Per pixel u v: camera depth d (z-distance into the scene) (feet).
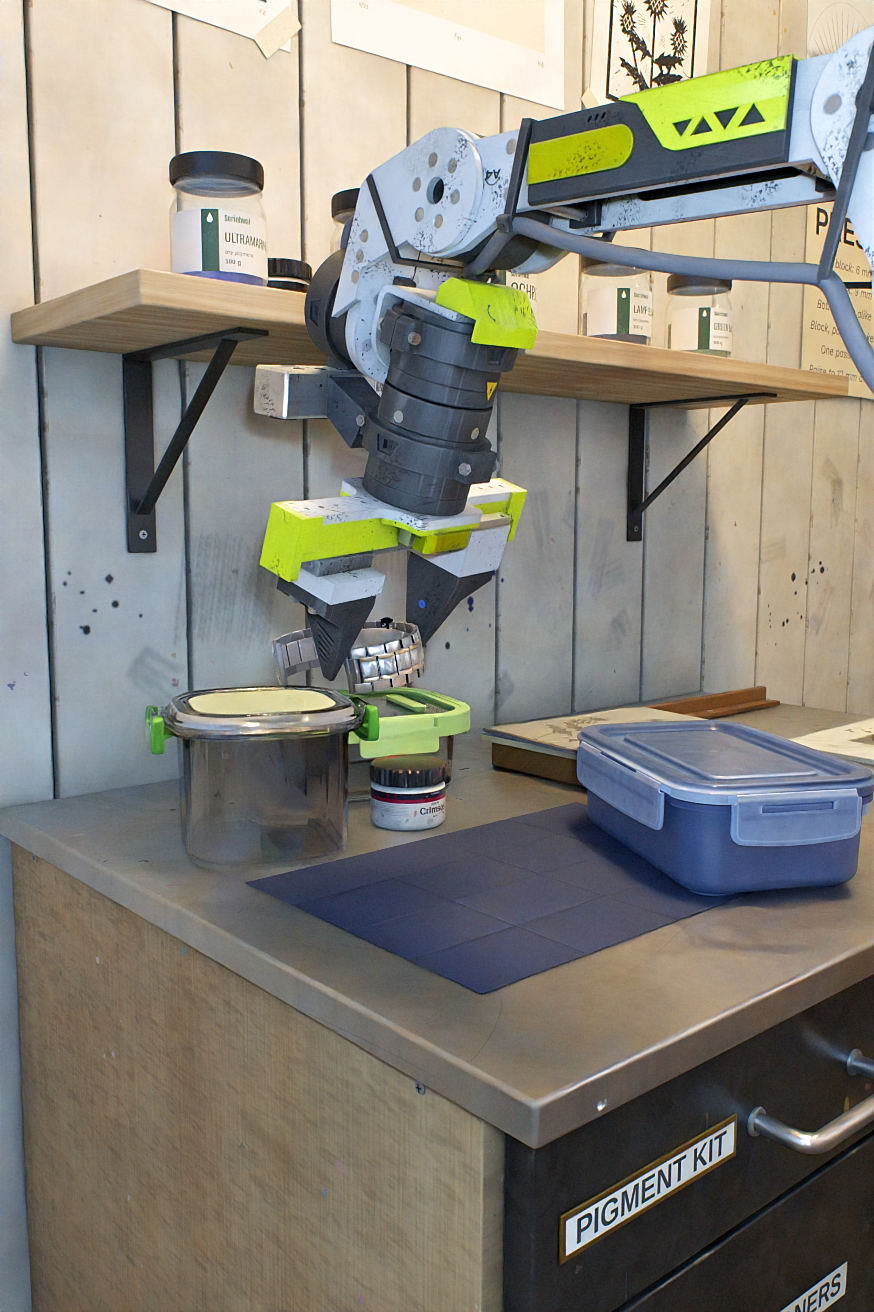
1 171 2.709
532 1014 1.663
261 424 3.241
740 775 2.208
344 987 1.756
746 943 1.939
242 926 2.014
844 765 2.275
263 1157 2.002
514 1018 1.650
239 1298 2.112
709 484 4.654
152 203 2.965
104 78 2.851
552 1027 1.621
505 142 1.610
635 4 4.090
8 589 2.813
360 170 3.382
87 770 2.994
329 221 3.327
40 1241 2.908
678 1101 1.732
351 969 1.825
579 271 4.052
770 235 4.786
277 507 1.750
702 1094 1.773
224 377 3.150
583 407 4.113
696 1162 1.771
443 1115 1.605
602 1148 1.619
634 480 4.318
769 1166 1.926
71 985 2.615
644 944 1.934
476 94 3.647
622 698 4.413
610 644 4.336
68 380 2.863
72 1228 2.730
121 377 2.954
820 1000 1.851
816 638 5.300
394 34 3.413
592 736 2.552
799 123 1.282
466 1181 1.577
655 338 4.340
